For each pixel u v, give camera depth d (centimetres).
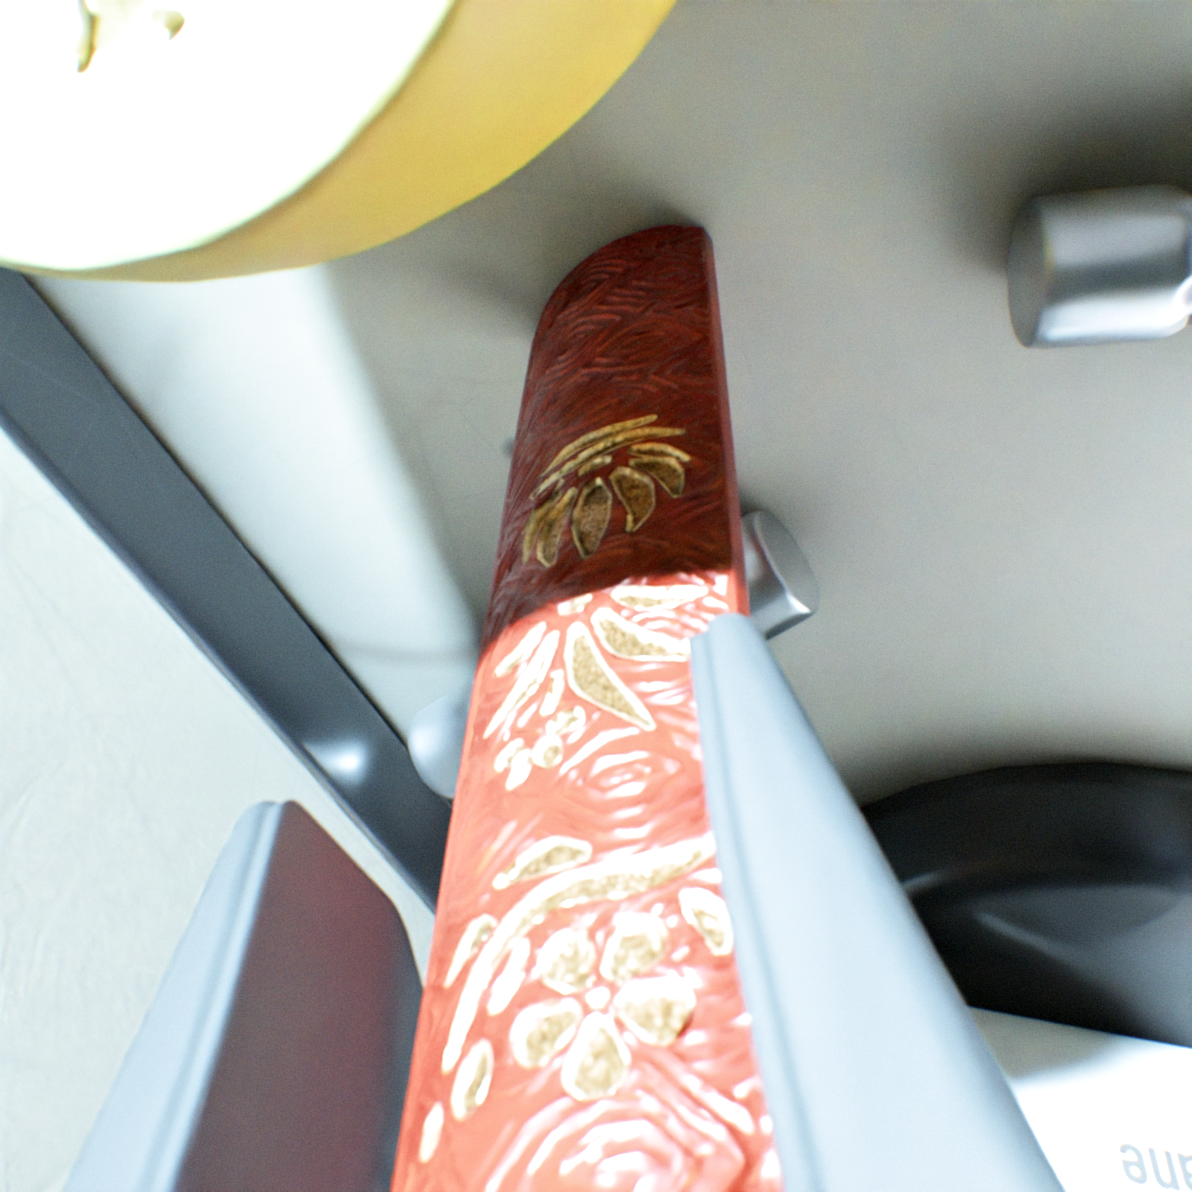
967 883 15.4
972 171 11.2
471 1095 5.5
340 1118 5.8
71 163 6.1
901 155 11.1
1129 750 15.9
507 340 12.4
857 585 14.3
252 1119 5.3
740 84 10.8
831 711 15.6
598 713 6.7
